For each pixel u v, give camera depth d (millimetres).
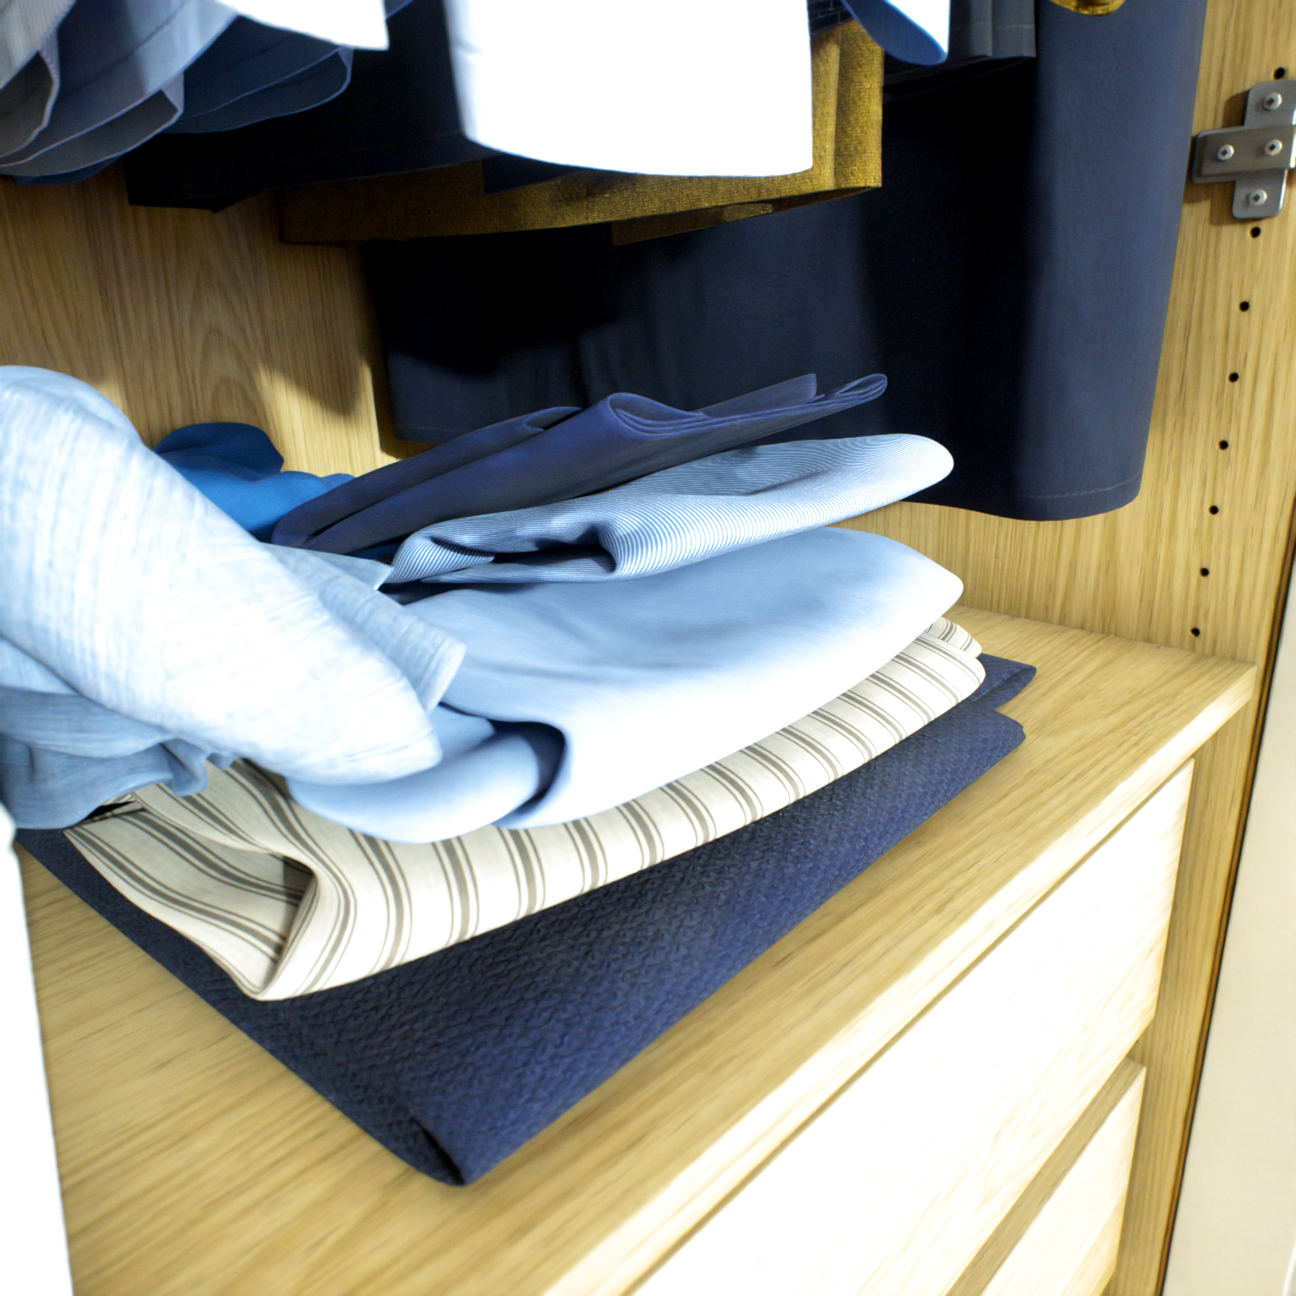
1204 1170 601
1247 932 547
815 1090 269
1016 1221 504
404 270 679
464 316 676
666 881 307
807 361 504
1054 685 494
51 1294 151
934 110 431
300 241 621
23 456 209
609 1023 255
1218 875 553
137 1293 210
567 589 425
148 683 209
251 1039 280
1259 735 520
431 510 405
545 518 355
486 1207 226
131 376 638
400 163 404
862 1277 364
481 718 307
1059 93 371
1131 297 393
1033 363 404
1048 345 399
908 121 440
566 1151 240
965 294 438
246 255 672
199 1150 244
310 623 220
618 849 290
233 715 213
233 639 211
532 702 275
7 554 207
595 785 255
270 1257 216
